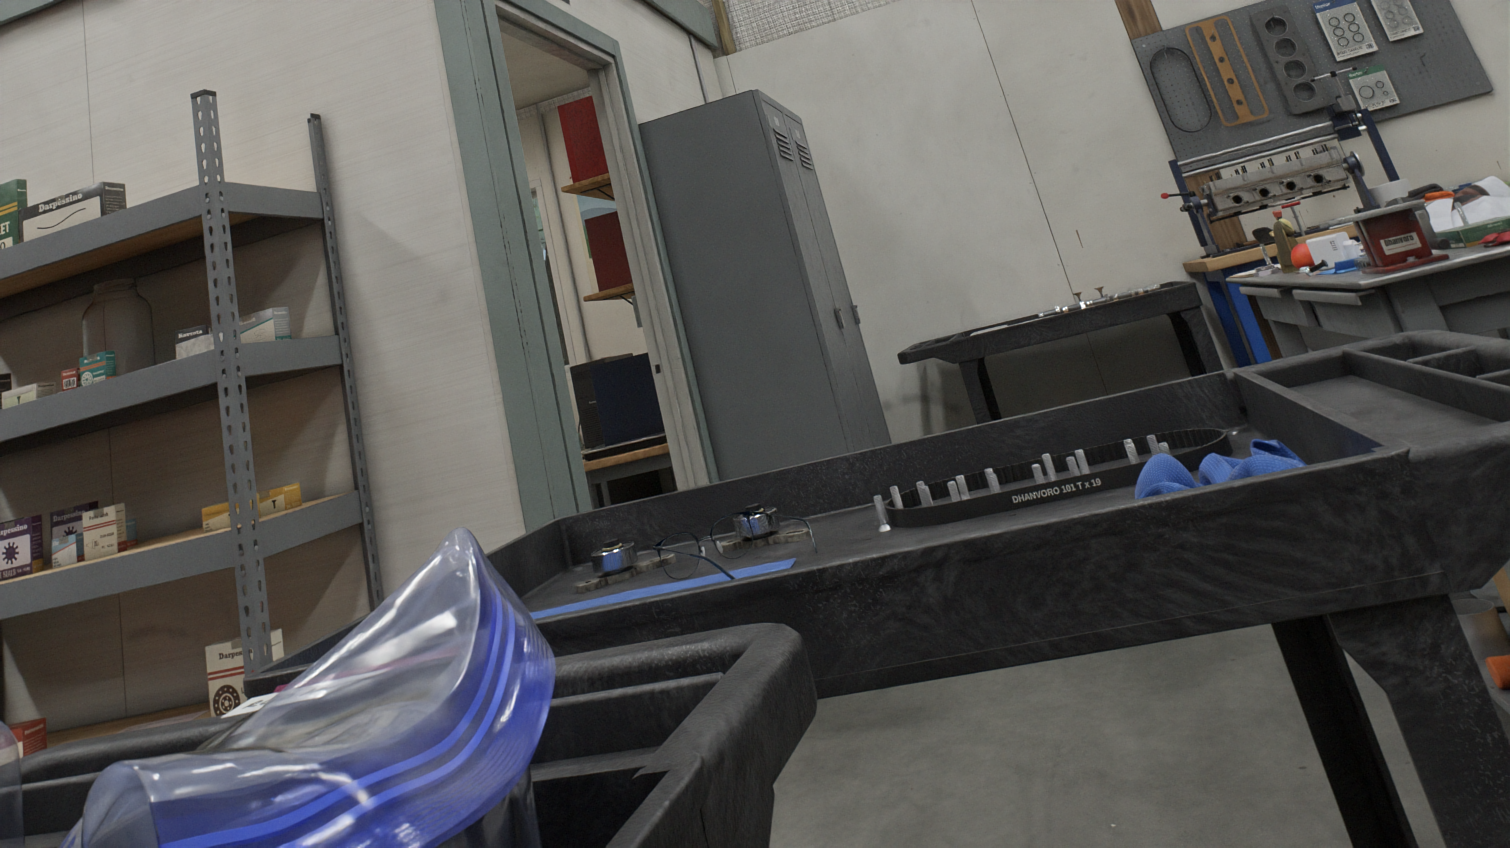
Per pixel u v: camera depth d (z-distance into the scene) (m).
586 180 3.912
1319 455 0.931
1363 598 0.683
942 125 4.984
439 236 2.660
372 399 2.611
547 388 2.536
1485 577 0.667
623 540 1.454
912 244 4.899
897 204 4.961
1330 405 1.075
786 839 2.304
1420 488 0.687
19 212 2.643
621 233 4.066
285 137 2.869
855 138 5.093
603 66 3.835
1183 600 0.712
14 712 2.708
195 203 2.383
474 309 2.585
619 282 4.019
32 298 2.962
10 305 2.979
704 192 3.734
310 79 2.889
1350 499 0.697
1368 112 4.266
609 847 0.399
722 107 3.788
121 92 3.078
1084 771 2.274
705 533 1.423
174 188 2.941
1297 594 0.694
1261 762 2.126
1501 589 2.006
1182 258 4.548
